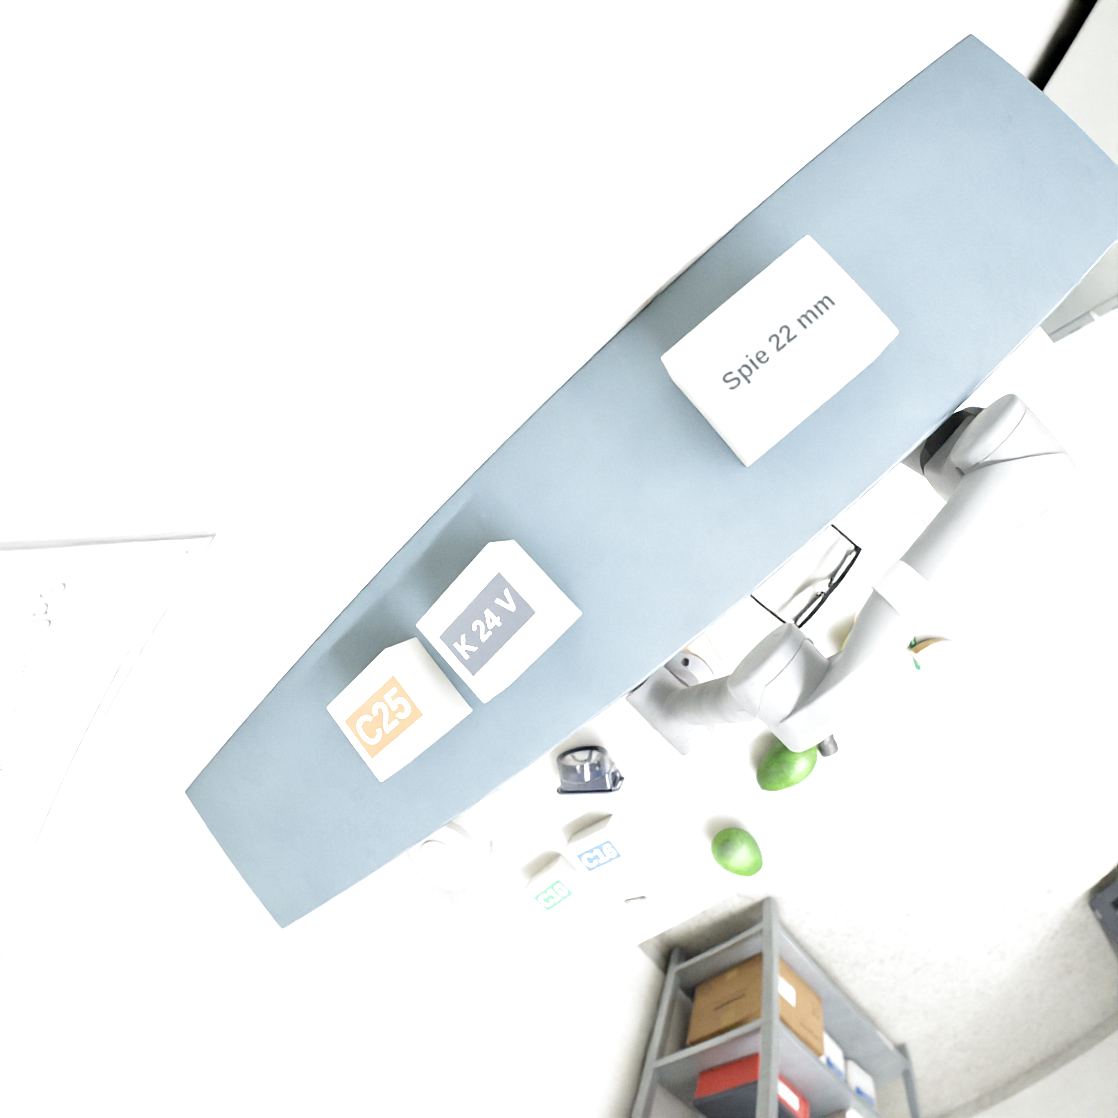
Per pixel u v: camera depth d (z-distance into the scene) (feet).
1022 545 2.255
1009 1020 4.598
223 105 0.349
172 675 1.109
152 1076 1.765
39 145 0.257
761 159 1.029
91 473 0.551
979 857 4.802
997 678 2.324
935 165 1.076
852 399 1.185
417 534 1.504
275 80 0.361
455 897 4.405
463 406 1.123
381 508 1.241
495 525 1.439
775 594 2.624
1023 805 4.659
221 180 0.408
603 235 0.929
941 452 1.319
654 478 1.322
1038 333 2.172
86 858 1.616
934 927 4.943
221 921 2.795
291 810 1.711
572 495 1.379
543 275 0.918
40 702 0.756
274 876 1.771
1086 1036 4.125
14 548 0.511
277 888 1.773
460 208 0.657
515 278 0.873
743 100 0.807
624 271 1.093
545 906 2.891
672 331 1.290
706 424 1.281
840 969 5.259
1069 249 0.993
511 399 1.251
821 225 1.173
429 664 1.477
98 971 1.981
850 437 1.191
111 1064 1.652
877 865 5.136
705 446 1.285
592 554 1.373
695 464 1.294
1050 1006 4.429
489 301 0.880
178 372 0.550
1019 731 4.677
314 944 3.163
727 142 0.899
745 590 1.276
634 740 2.853
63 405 0.455
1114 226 0.942
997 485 1.027
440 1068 3.034
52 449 0.480
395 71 0.430
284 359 0.665
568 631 1.400
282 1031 2.527
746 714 1.488
